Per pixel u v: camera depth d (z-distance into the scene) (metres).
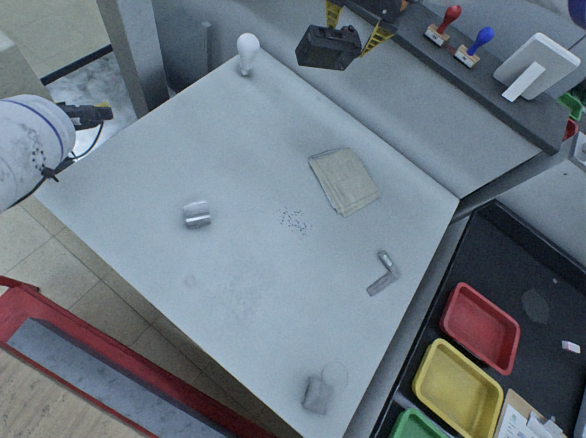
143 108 0.809
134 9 0.577
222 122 0.757
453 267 0.720
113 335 1.177
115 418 0.467
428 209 0.799
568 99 1.128
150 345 1.193
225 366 0.543
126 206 0.617
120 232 0.593
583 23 0.258
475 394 0.604
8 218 1.255
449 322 0.655
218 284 0.598
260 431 1.052
